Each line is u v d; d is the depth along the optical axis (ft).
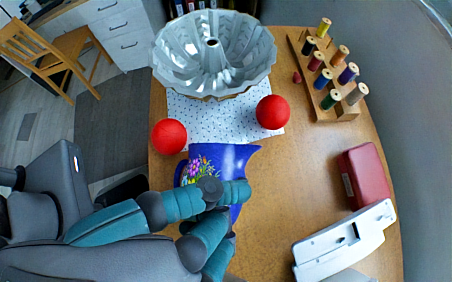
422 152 0.932
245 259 0.827
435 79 0.725
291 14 2.811
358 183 0.808
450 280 0.439
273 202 0.931
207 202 0.240
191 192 0.238
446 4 0.499
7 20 2.415
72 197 0.956
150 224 0.195
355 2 1.322
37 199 0.760
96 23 2.578
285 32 1.405
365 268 0.748
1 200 0.502
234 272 0.802
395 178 1.250
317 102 1.088
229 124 1.092
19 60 2.069
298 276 0.708
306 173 0.982
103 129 3.735
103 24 2.661
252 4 4.090
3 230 0.431
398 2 0.831
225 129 1.081
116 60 3.679
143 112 3.862
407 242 1.002
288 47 1.333
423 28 0.701
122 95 4.050
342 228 0.661
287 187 0.958
